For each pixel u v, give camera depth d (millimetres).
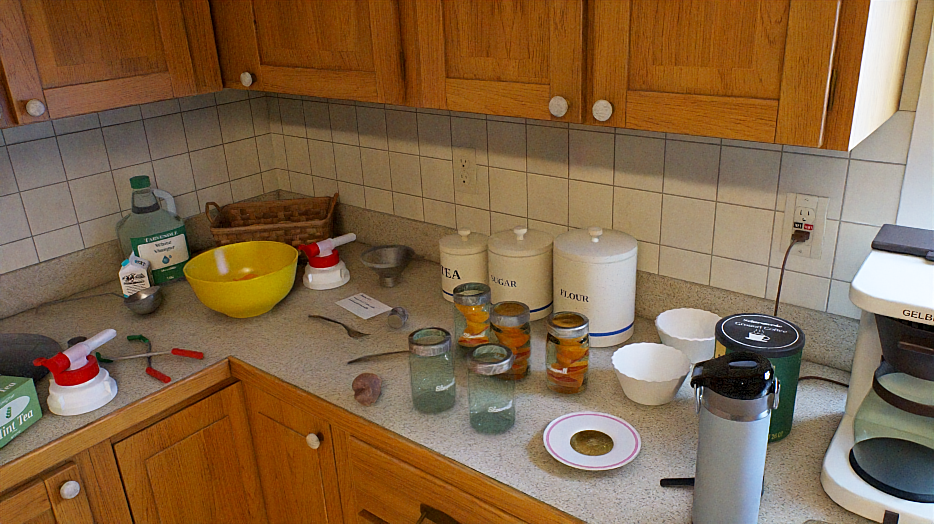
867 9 864
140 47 1501
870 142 1183
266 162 2188
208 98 1998
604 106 1066
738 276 1400
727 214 1374
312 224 1871
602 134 1485
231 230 1854
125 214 1883
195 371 1424
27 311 1725
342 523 1477
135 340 1559
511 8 1144
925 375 902
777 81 940
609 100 1088
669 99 1030
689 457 1111
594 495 1041
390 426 1222
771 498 1019
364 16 1351
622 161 1476
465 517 1177
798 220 1289
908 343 855
